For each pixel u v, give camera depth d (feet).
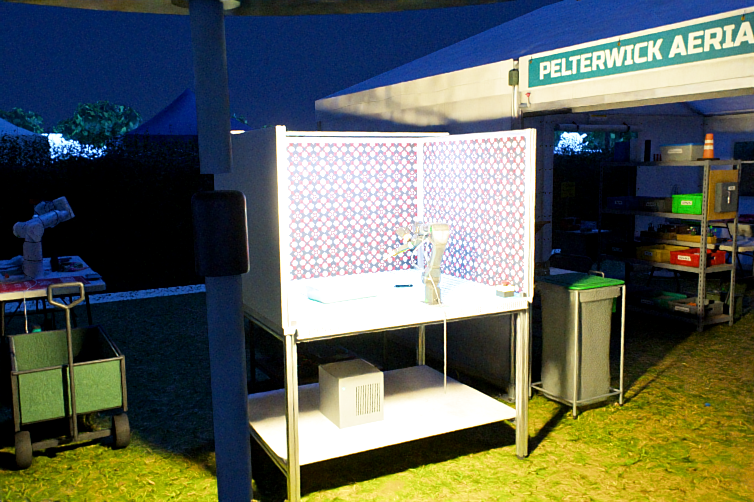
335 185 13.667
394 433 11.129
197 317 23.210
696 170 32.243
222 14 1.437
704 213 20.000
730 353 18.040
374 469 11.566
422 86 16.974
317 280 13.435
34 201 22.255
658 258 21.610
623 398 14.859
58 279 16.656
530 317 14.598
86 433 12.383
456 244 13.490
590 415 13.891
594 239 35.387
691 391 15.275
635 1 16.180
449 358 17.039
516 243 11.807
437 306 10.740
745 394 15.064
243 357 1.540
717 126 31.563
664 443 12.512
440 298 10.811
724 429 13.142
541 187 27.707
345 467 11.555
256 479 11.273
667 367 17.033
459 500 10.481
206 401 15.014
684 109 31.581
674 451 12.171
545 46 14.080
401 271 14.400
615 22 13.870
